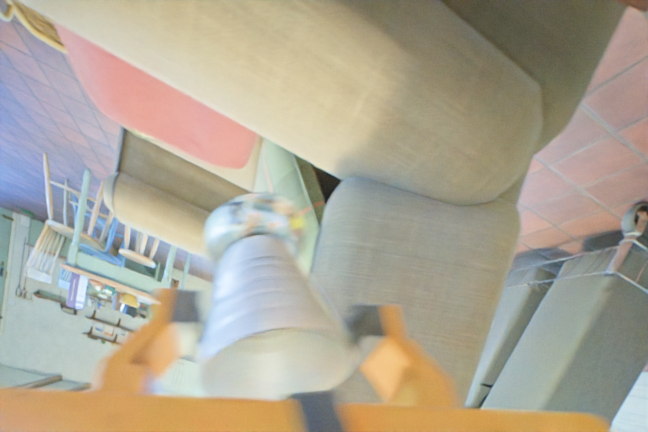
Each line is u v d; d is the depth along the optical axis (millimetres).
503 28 257
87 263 2239
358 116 270
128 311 3273
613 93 686
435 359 366
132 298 2604
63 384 5238
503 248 341
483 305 354
